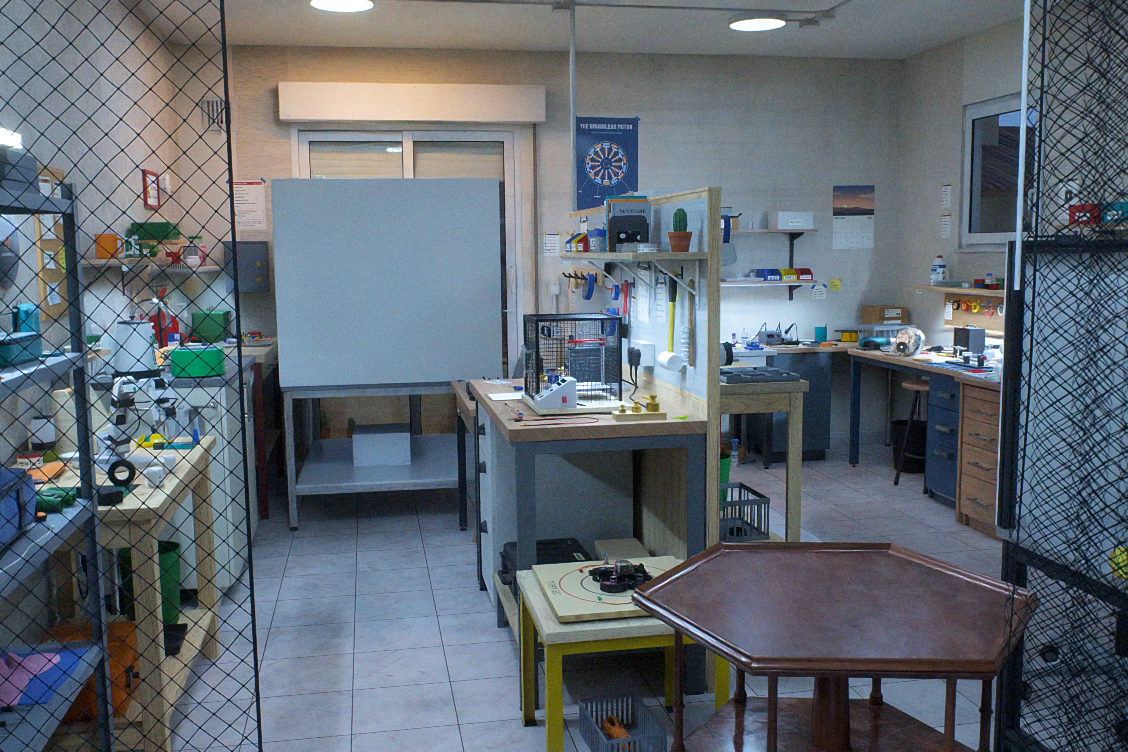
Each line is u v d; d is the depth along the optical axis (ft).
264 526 17.080
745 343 21.386
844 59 22.247
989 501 15.727
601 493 12.520
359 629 12.377
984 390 15.760
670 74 21.593
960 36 20.049
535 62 21.057
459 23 18.397
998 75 19.045
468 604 13.207
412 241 16.483
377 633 12.241
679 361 10.690
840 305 22.885
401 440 18.148
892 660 5.179
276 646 11.871
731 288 22.378
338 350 16.494
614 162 21.587
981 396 15.844
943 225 21.051
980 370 16.816
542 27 18.824
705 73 21.726
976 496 16.065
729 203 22.149
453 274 16.648
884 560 6.950
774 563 6.919
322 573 14.549
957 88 20.377
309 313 16.354
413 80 20.659
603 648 8.397
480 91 20.506
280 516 17.714
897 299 22.997
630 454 12.530
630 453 12.529
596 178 21.557
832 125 22.369
